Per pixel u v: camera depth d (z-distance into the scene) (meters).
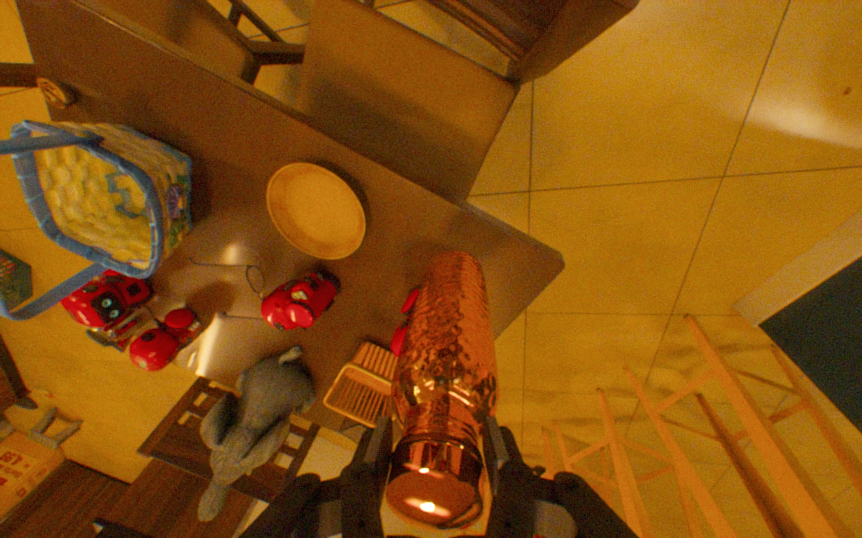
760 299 1.154
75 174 0.418
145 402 2.901
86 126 0.385
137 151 0.388
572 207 1.140
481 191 1.168
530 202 1.157
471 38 0.912
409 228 0.454
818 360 0.947
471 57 0.938
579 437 1.954
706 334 1.228
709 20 0.801
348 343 0.634
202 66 0.383
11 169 1.538
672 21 0.814
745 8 0.777
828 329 0.953
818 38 0.784
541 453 2.144
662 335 1.393
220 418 0.581
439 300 0.254
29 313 0.367
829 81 0.825
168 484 1.973
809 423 1.533
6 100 1.319
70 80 0.419
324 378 0.725
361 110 0.647
